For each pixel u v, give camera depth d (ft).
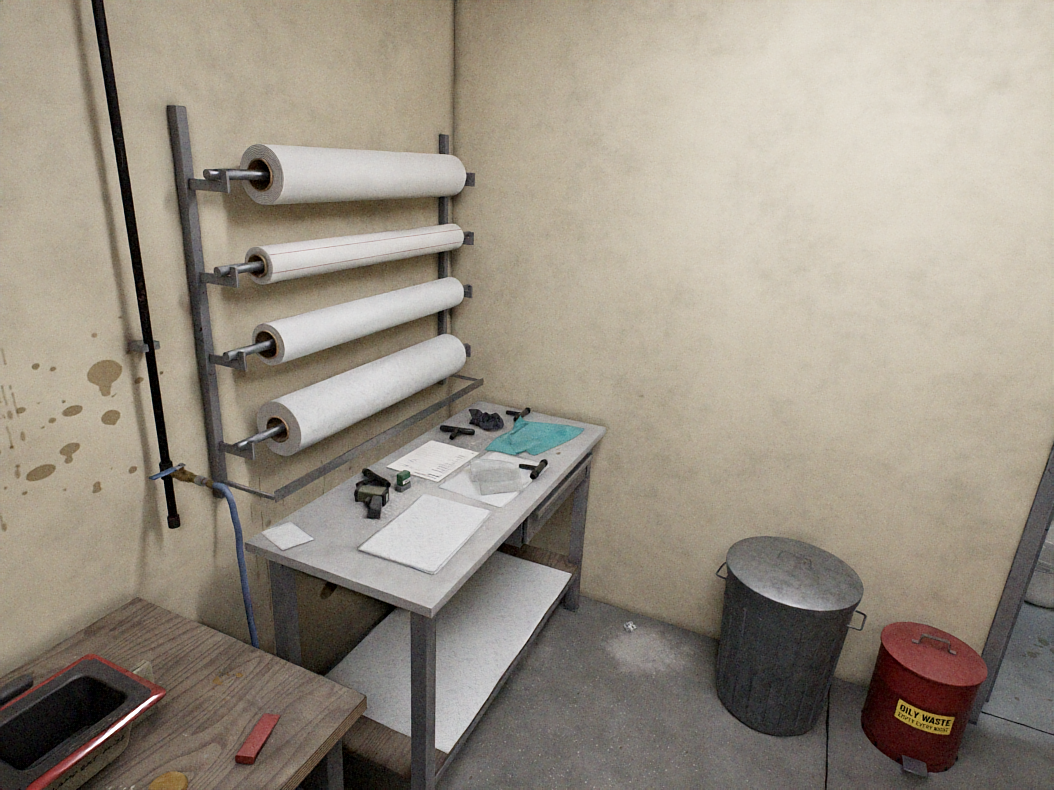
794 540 8.403
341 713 4.649
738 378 8.352
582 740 7.760
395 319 7.576
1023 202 6.682
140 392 5.517
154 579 5.986
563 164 8.529
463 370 10.070
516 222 9.027
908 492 7.890
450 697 7.236
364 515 6.666
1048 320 6.865
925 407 7.560
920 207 7.050
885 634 7.867
